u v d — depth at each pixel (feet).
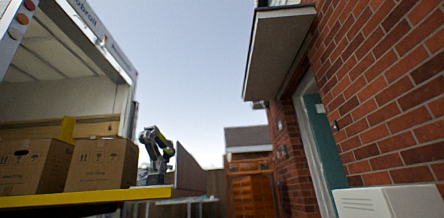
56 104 11.502
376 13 3.307
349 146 4.272
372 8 3.382
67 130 4.964
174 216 17.075
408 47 2.802
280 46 6.329
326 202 6.874
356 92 3.929
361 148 3.906
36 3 5.183
